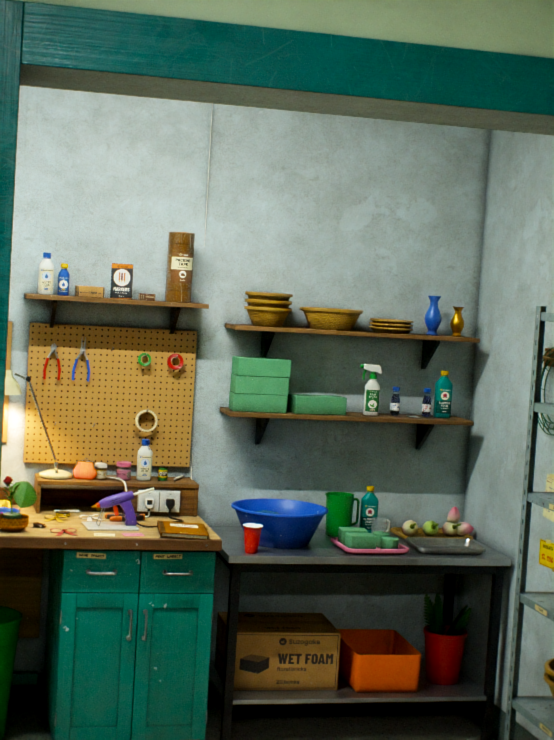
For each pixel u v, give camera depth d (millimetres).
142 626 5077
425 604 5726
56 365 5549
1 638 5121
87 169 5540
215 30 1781
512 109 1888
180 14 1775
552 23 1898
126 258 5605
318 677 5450
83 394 5585
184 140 5624
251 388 5599
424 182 5885
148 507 5447
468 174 5929
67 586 4998
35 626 5613
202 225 5670
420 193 5884
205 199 5664
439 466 6004
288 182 5742
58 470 5494
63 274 5455
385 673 5465
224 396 5749
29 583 5593
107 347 5593
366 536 5375
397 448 5950
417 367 5943
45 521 5232
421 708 5948
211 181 5664
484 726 5519
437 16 1858
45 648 5625
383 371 5908
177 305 5467
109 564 5029
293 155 5738
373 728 5636
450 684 5636
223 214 5687
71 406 5577
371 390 5756
